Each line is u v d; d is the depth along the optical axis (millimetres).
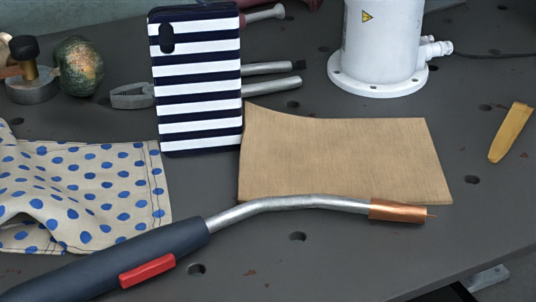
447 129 823
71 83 840
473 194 729
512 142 798
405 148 785
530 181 746
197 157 781
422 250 665
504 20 1046
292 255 660
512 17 1054
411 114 848
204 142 776
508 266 1856
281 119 816
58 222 660
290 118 822
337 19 1050
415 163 764
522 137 810
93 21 1057
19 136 813
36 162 760
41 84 861
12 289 582
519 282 1811
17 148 762
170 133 763
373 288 627
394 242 673
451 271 643
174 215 705
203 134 770
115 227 687
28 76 866
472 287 1771
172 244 633
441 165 768
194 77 729
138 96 854
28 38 852
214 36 706
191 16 690
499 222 695
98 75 845
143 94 863
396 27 839
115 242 671
